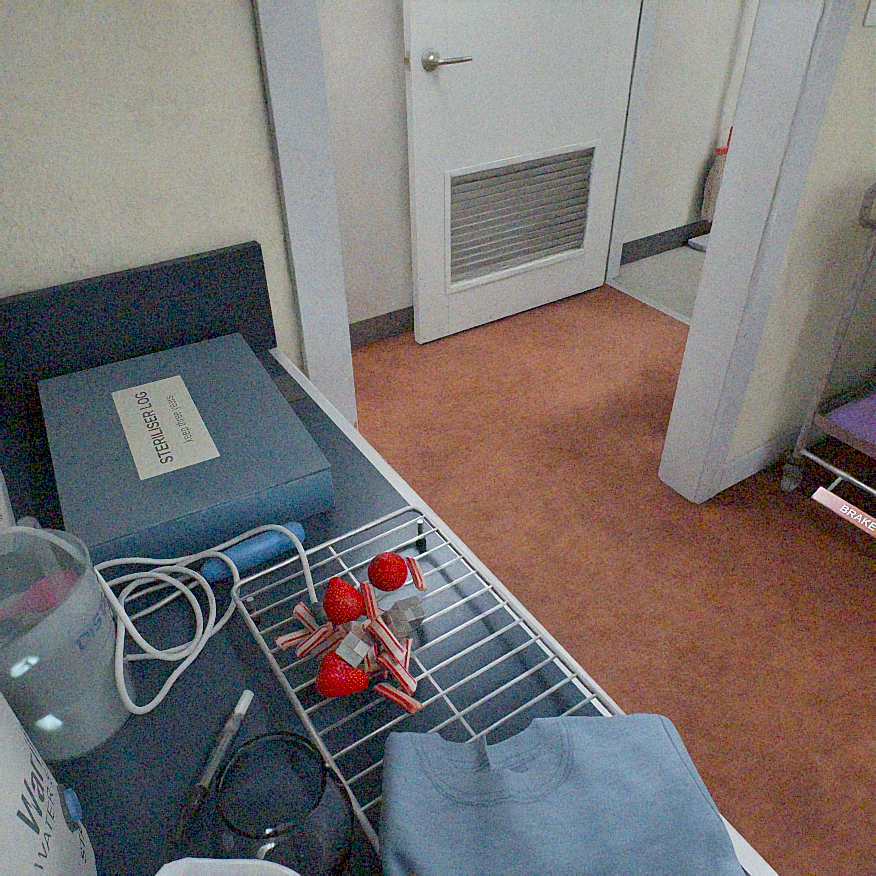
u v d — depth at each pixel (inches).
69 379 34.95
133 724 22.65
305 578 25.63
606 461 86.98
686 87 119.96
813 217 65.64
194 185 35.47
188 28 32.01
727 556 74.24
